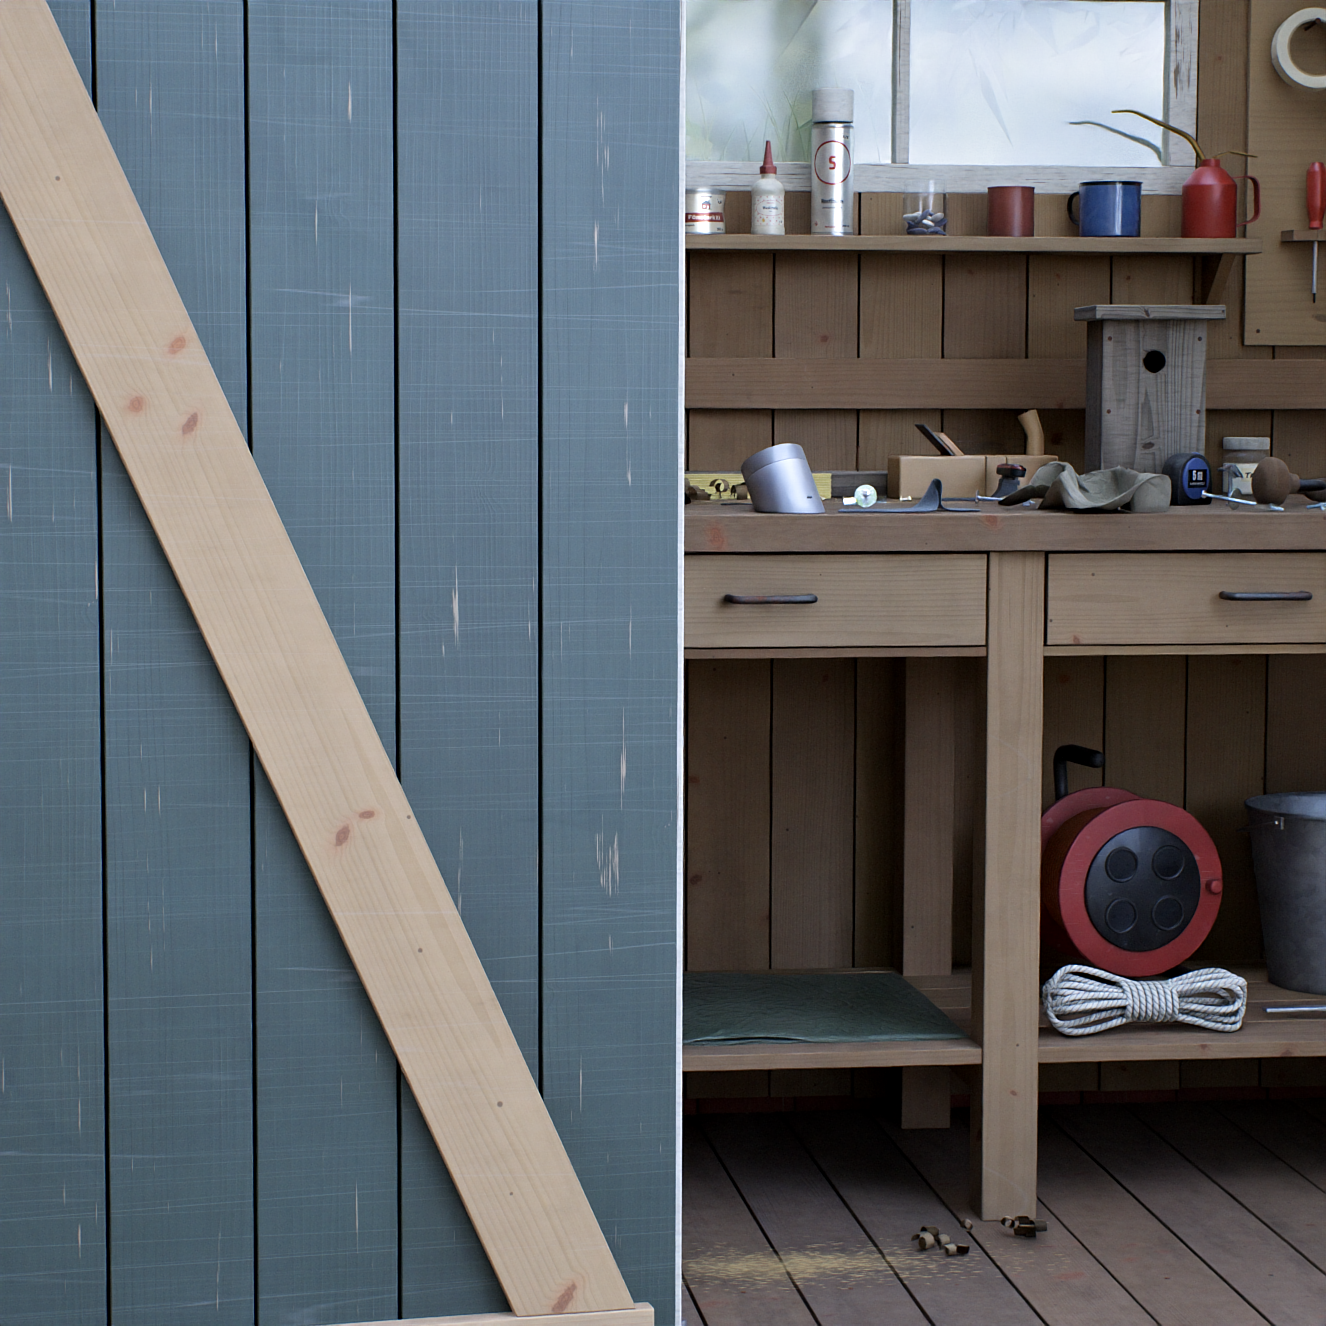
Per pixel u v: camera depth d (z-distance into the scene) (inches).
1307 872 168.12
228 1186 100.46
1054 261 176.85
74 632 97.82
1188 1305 142.13
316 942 100.50
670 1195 104.12
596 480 101.48
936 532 151.65
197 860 99.35
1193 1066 181.98
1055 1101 181.89
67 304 96.16
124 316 96.61
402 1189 101.88
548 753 101.84
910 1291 144.16
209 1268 100.54
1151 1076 181.66
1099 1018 158.15
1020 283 176.77
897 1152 169.77
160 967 99.34
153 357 96.93
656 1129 103.81
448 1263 102.45
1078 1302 142.39
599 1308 103.02
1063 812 171.04
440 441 100.13
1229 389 176.93
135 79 96.87
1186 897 167.58
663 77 100.91
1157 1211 158.05
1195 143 174.33
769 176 171.46
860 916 178.71
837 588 152.11
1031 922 154.88
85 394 97.29
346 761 99.45
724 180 174.18
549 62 99.97
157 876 99.08
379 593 100.05
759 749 177.11
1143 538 152.97
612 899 102.78
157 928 99.22
